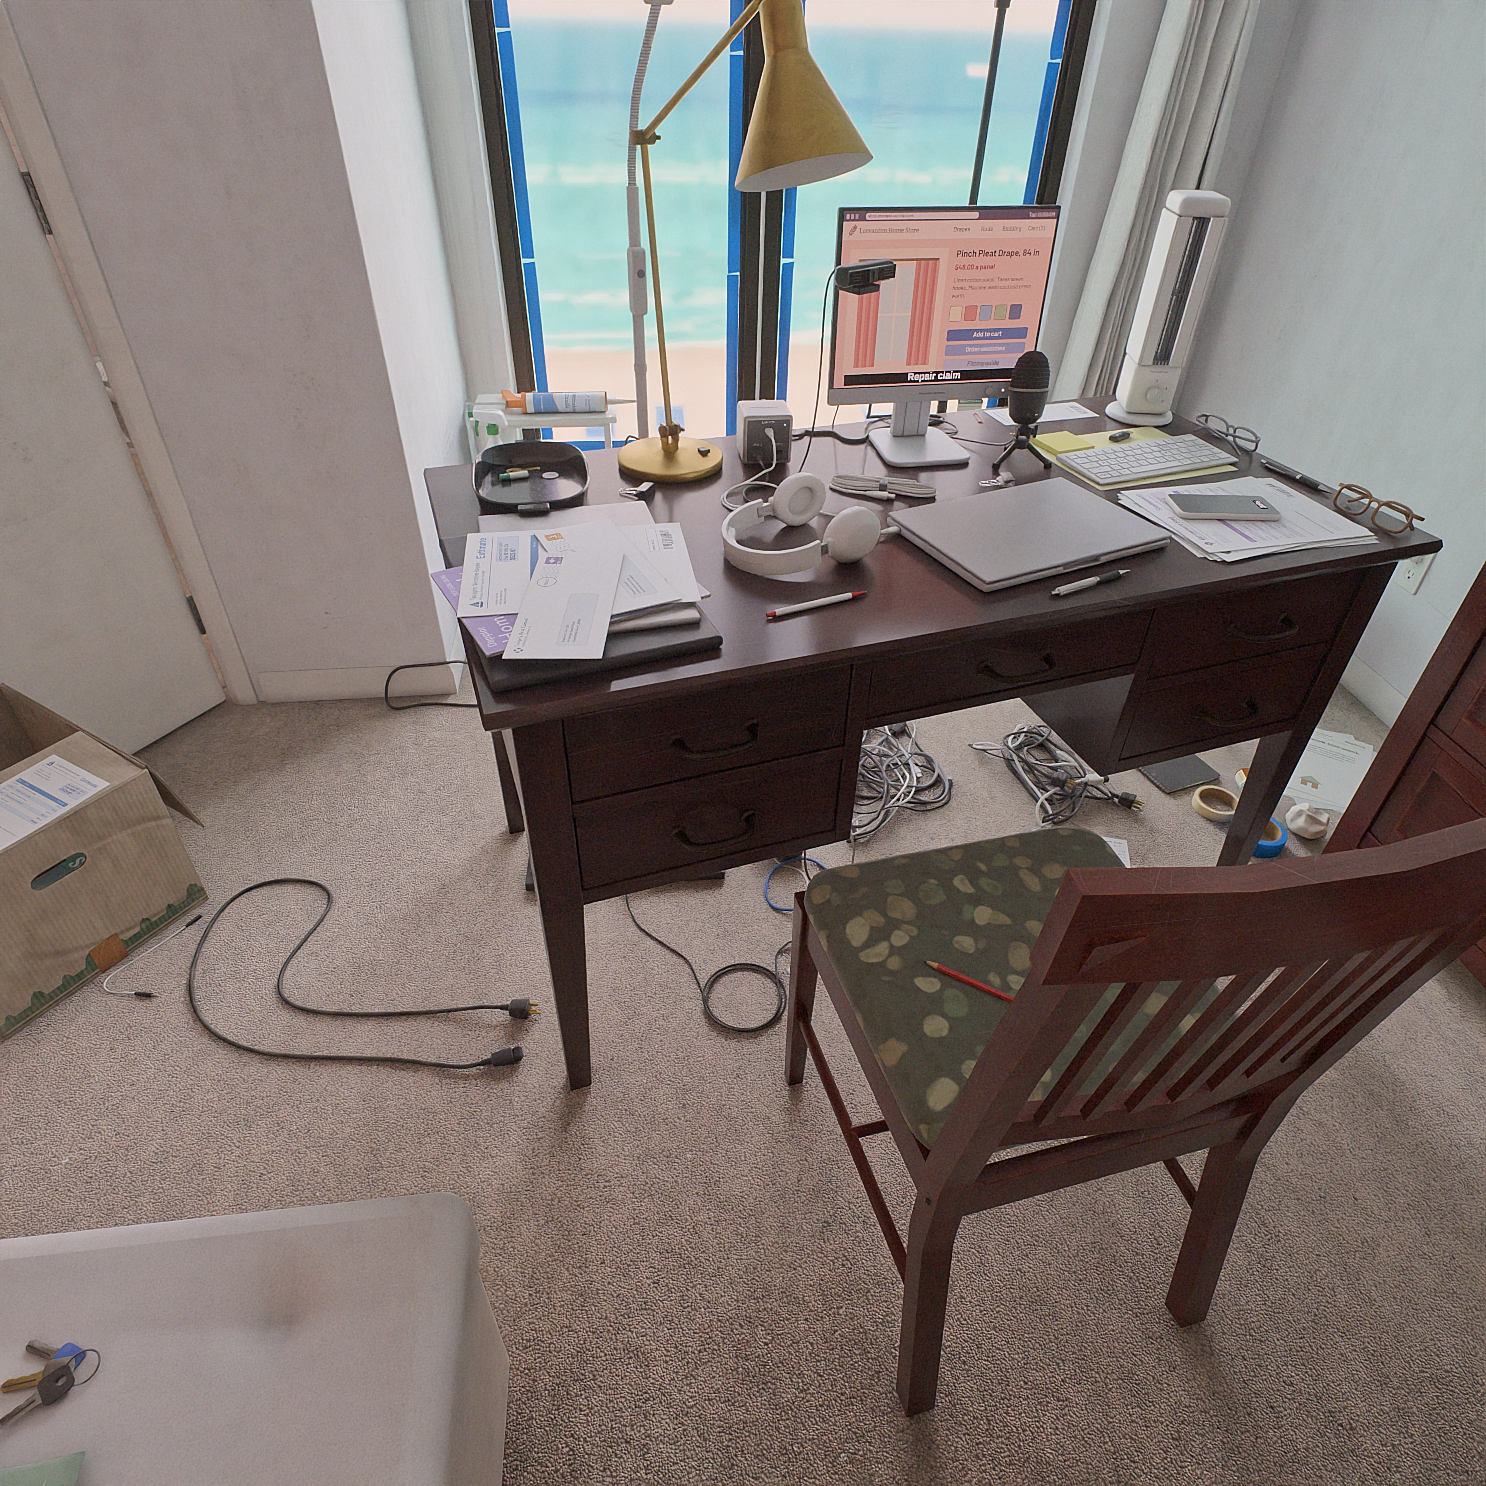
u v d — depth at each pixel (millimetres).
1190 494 1418
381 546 2037
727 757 1155
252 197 1621
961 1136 821
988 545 1250
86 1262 804
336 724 2168
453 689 2270
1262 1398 1140
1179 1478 1075
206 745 2096
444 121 2350
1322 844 1923
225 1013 1541
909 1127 959
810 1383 1141
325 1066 1468
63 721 1633
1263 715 1509
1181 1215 1314
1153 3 2382
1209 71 2406
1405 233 2140
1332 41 2321
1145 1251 1274
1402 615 2210
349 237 1675
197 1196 1303
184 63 1500
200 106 1535
